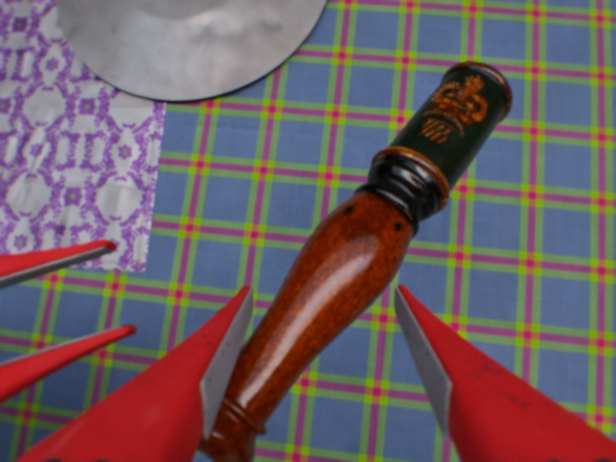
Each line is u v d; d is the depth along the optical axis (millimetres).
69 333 392
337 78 419
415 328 145
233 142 414
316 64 423
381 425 362
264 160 409
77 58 441
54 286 401
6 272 188
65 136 426
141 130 422
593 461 77
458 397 104
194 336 134
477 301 374
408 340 156
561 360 361
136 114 425
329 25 429
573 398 355
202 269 395
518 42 413
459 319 372
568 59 407
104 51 426
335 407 366
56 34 448
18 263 188
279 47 418
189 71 415
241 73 415
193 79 416
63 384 385
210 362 121
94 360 387
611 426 349
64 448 82
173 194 409
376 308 379
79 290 399
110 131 424
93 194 413
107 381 383
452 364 116
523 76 407
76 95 433
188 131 419
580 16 414
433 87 411
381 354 372
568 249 376
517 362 363
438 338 132
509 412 93
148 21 418
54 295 400
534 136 396
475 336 369
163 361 118
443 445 356
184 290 392
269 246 394
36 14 454
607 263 372
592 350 361
